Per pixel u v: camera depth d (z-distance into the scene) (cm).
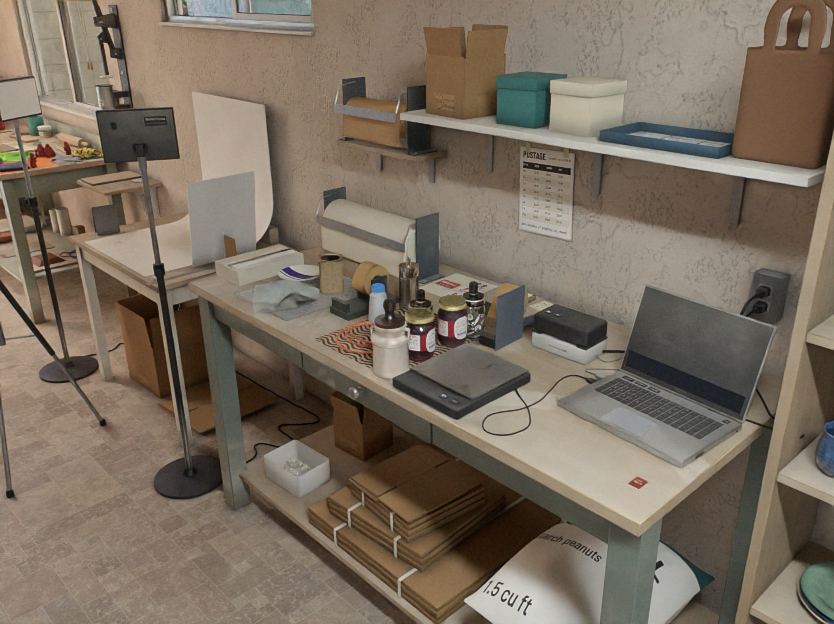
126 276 320.2
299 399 360.1
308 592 246.4
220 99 341.6
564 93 187.5
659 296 181.2
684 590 200.4
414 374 184.9
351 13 269.0
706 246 194.7
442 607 212.9
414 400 179.4
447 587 218.0
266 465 275.5
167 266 313.2
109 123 249.0
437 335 212.0
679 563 203.1
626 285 215.8
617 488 147.6
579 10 202.6
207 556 262.4
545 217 230.0
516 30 219.2
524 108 198.2
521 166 231.4
